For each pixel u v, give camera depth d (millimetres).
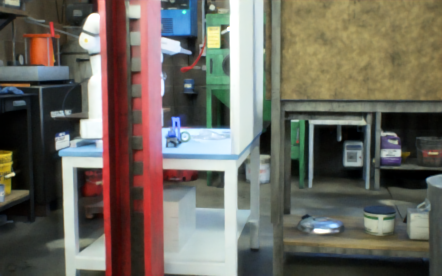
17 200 4048
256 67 3154
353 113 3023
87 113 4262
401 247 2967
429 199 2575
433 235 2553
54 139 4476
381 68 2865
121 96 2424
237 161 2609
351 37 2872
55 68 4542
